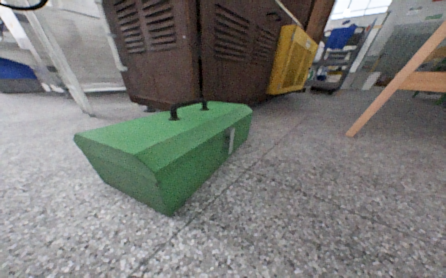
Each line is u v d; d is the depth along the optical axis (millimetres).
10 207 265
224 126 340
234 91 705
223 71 586
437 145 569
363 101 1595
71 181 331
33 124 661
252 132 643
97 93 1603
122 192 305
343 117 930
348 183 350
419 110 1212
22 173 351
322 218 262
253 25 607
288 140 574
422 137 644
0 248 204
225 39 516
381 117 957
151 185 208
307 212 272
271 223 250
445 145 571
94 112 877
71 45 1196
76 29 1181
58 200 282
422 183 358
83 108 843
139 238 222
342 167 412
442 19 4193
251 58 697
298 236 231
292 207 282
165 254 203
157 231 232
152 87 681
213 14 444
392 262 202
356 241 226
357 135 645
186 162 241
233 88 689
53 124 668
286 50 874
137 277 180
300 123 786
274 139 579
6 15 1073
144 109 932
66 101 1156
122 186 278
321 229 243
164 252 205
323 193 318
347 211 277
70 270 184
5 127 618
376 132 687
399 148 535
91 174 355
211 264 194
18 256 196
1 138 521
